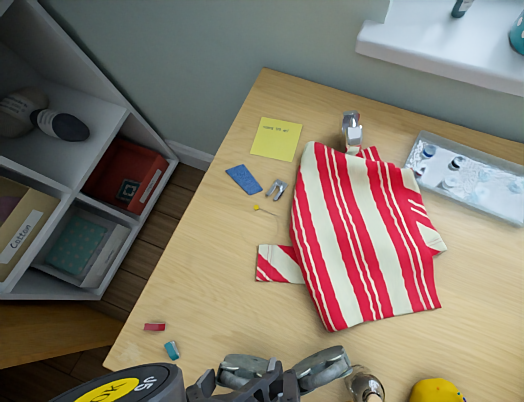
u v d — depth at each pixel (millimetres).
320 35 450
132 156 1255
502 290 404
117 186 1221
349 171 428
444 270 415
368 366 387
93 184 1223
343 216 422
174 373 127
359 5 387
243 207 454
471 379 378
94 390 123
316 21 431
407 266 396
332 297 389
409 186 429
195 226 450
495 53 374
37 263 1120
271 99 504
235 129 491
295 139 480
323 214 427
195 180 1291
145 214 1186
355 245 403
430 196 444
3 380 1113
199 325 411
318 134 481
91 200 917
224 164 475
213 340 405
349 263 405
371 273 398
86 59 748
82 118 912
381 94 511
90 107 921
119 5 569
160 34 595
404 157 463
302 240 404
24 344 705
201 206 458
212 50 576
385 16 387
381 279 396
